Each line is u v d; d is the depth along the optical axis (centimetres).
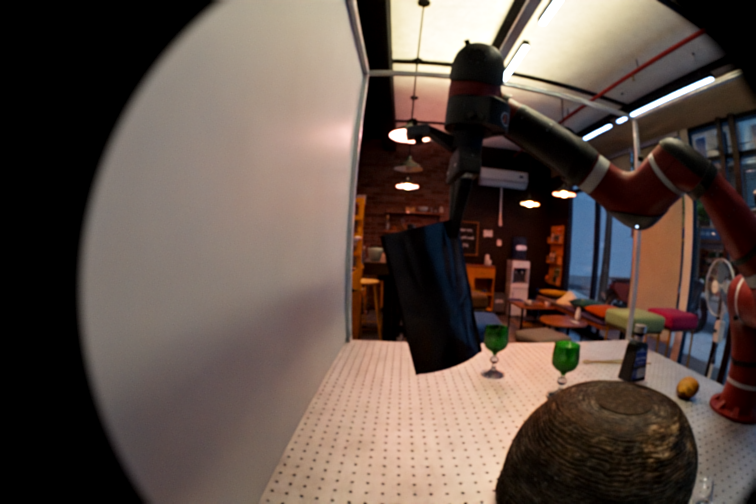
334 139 81.8
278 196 48.5
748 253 39.8
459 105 45.4
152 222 18.7
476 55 43.2
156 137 16.7
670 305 275.2
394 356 109.4
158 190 18.8
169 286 22.0
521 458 39.5
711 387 77.2
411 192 555.3
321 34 51.1
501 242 585.7
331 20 54.3
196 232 26.1
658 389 81.4
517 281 564.8
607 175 56.1
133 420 15.0
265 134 39.2
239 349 37.0
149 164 16.8
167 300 21.7
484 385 89.1
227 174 30.8
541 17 145.2
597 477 30.2
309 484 42.8
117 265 14.6
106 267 13.4
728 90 160.1
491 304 561.1
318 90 59.4
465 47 44.3
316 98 59.3
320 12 46.1
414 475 49.4
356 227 552.7
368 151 535.8
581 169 57.0
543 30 196.0
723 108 173.8
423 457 54.6
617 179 55.9
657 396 40.5
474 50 43.3
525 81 295.9
